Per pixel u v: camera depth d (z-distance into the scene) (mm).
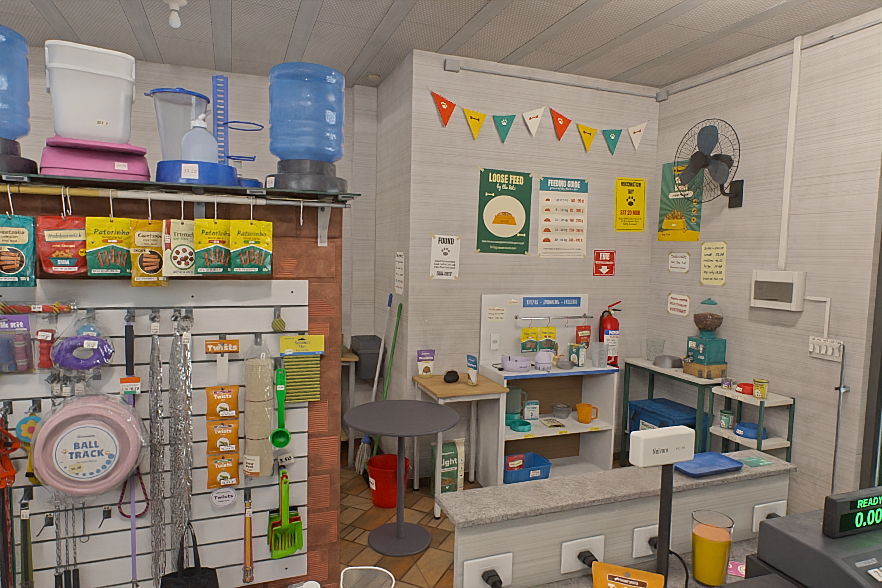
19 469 1855
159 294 1961
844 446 3060
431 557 3007
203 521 2077
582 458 4283
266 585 2224
